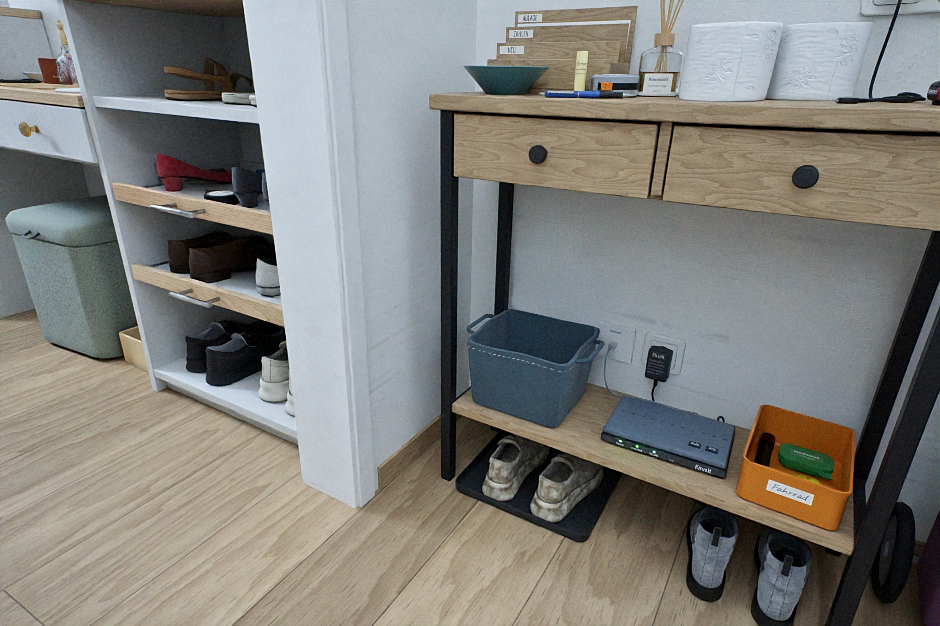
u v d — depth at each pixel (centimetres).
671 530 114.2
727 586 102.3
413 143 107.9
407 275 115.5
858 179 70.1
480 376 114.2
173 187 139.7
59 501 119.7
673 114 77.0
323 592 99.4
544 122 87.8
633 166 83.0
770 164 74.2
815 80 79.7
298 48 86.3
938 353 71.8
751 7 92.9
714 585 98.0
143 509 117.5
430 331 127.9
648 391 124.1
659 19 100.0
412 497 121.3
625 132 82.1
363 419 111.8
